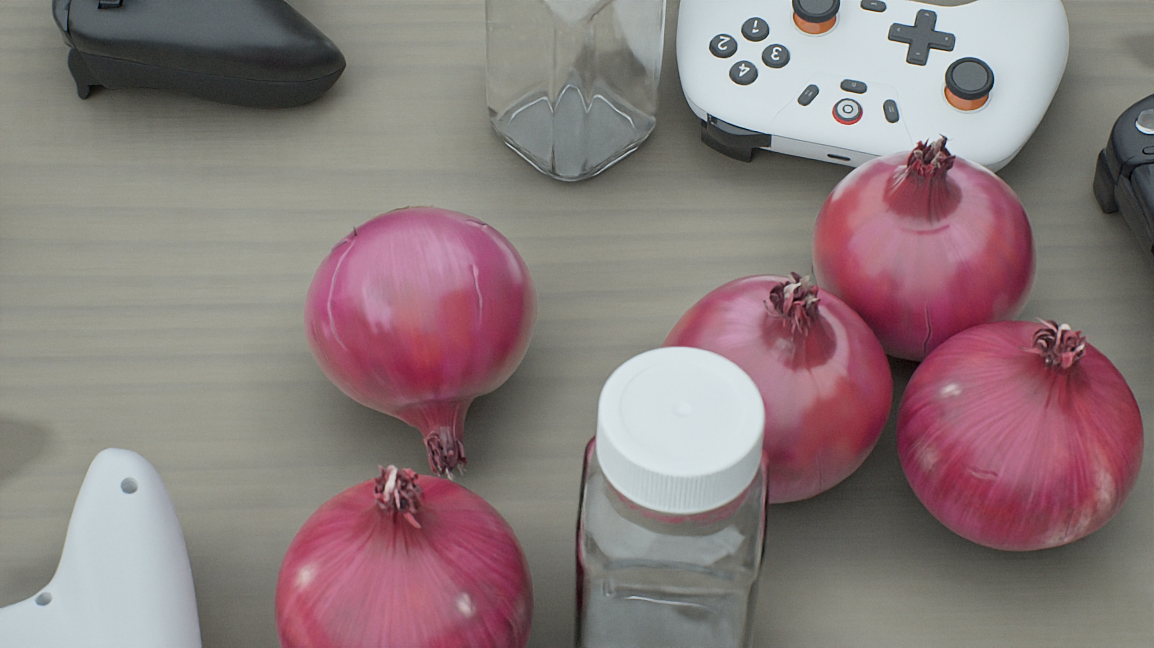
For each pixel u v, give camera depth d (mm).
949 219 725
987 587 708
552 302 786
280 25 825
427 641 625
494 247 709
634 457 582
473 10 890
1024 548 691
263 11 826
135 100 851
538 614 698
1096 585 710
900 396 760
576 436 746
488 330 700
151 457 737
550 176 828
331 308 700
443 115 849
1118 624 700
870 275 727
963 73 800
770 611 701
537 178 827
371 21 884
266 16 825
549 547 716
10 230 804
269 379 760
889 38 821
